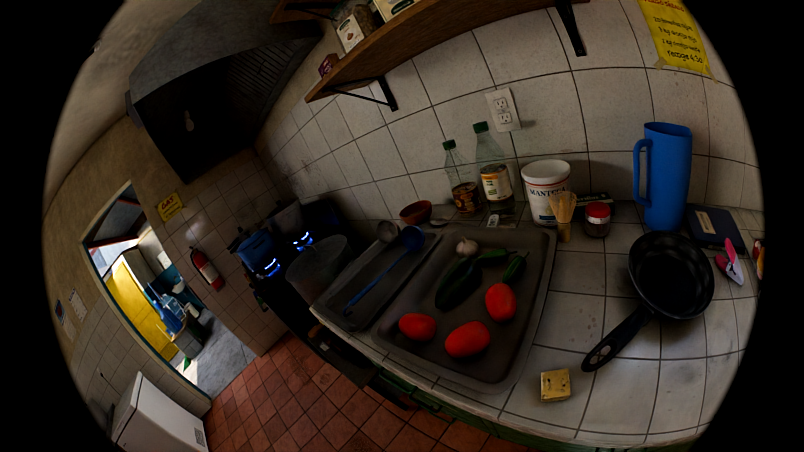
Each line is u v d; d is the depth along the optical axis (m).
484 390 0.210
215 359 1.855
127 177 0.764
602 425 0.113
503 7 0.252
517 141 0.512
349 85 0.548
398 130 0.724
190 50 0.280
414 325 0.338
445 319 0.382
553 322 0.278
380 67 0.507
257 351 1.680
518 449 0.555
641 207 0.334
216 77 0.830
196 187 1.307
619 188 0.384
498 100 0.468
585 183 0.449
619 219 0.354
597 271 0.300
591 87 0.304
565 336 0.248
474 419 0.471
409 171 0.813
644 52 0.147
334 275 0.787
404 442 0.786
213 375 1.597
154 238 2.734
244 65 0.735
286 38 0.503
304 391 1.244
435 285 0.468
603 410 0.129
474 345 0.274
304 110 0.944
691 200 0.215
